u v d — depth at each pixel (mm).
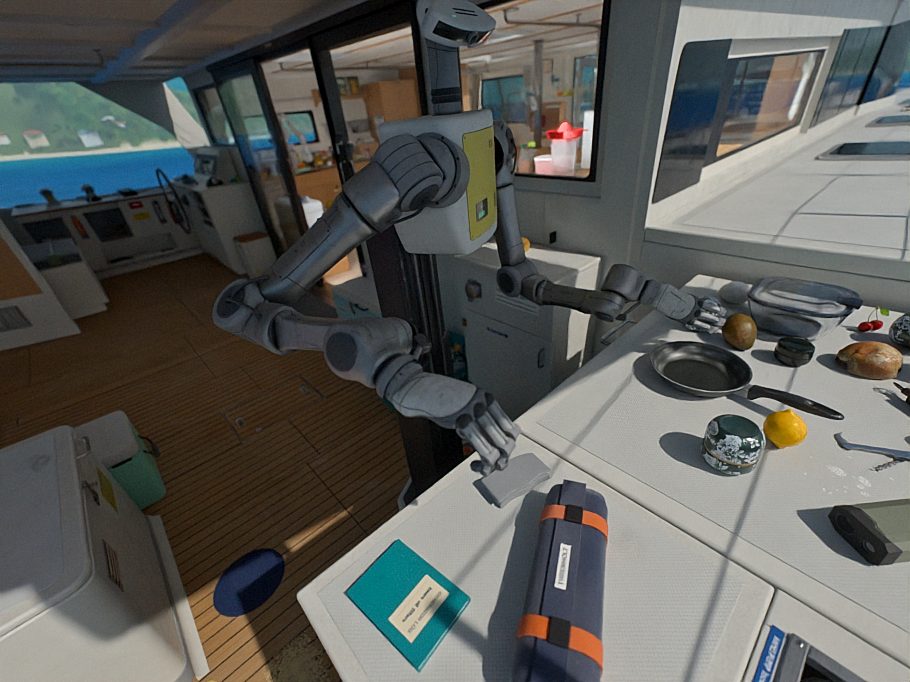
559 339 1695
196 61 3716
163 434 2398
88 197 4816
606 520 606
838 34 2445
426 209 840
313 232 720
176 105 5419
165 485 2056
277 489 1970
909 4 3409
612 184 1559
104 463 1754
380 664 513
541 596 506
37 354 3426
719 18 1386
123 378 2980
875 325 1029
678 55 1284
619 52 1358
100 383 2948
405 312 1074
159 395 2751
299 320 648
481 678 492
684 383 920
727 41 1472
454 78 822
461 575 598
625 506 674
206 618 1492
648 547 610
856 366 892
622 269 985
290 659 1354
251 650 1389
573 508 596
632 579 573
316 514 1828
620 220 1597
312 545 1699
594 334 1913
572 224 1762
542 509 681
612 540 624
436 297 1192
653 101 1345
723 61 1506
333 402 2520
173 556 1716
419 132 763
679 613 533
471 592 576
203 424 2445
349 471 2029
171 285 4635
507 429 469
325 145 5860
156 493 1950
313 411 2461
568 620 477
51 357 3359
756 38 1673
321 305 3782
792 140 2586
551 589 508
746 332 991
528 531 649
